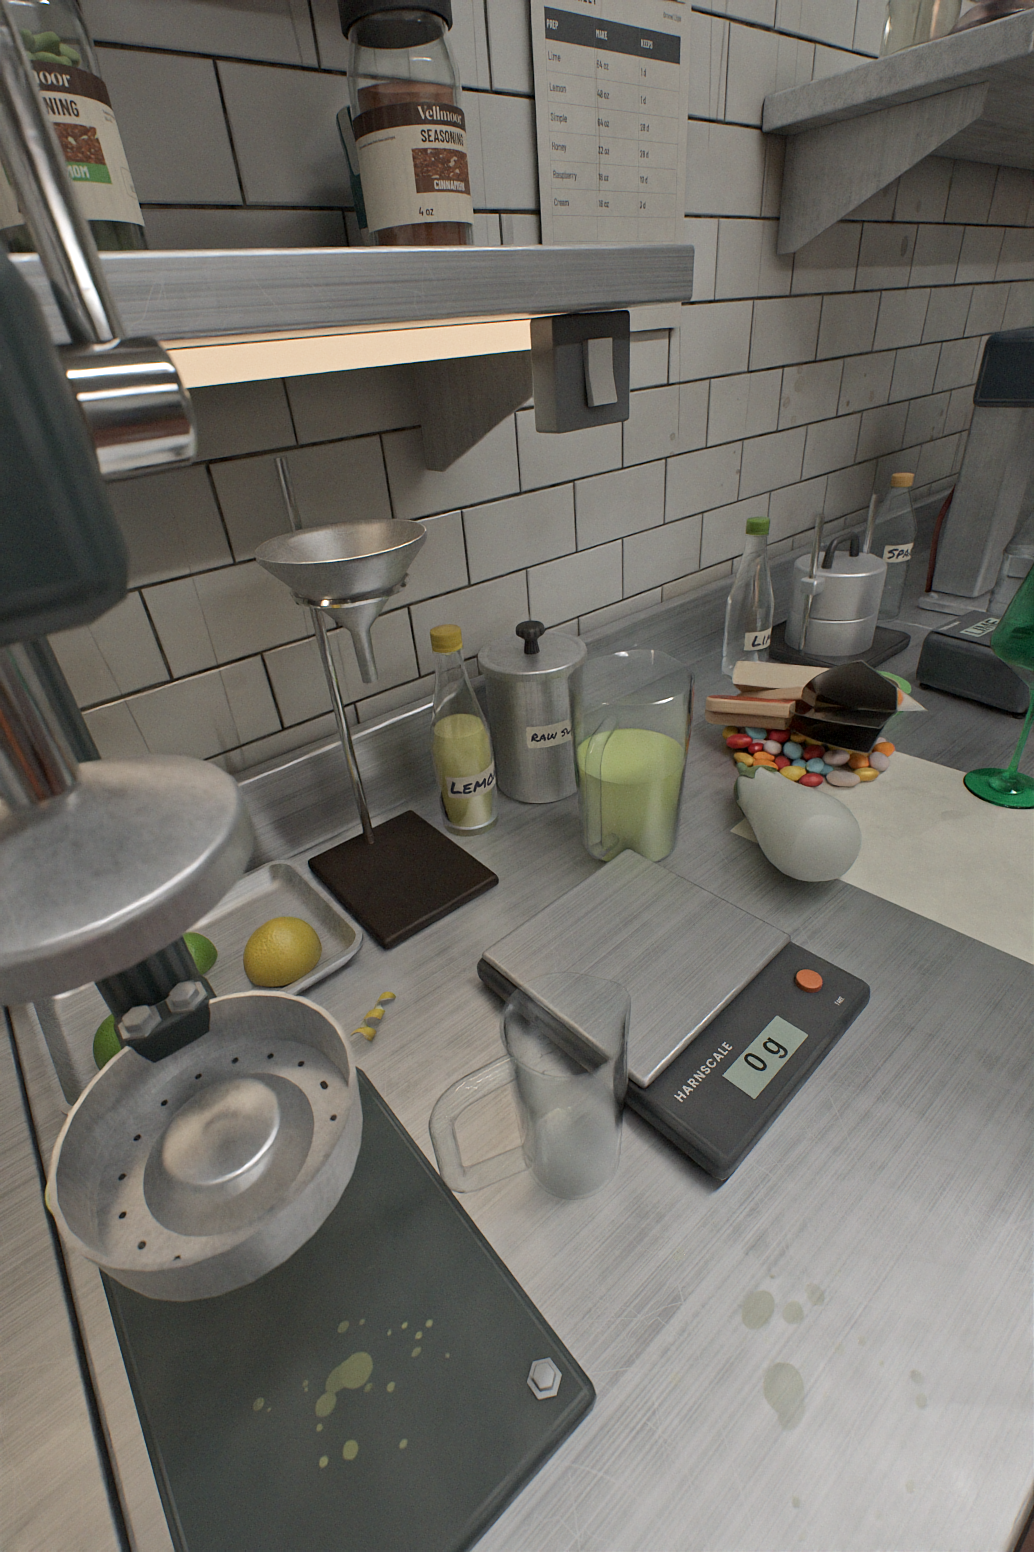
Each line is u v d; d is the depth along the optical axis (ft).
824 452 3.467
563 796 2.405
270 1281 1.176
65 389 0.415
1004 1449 0.962
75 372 0.504
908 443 3.963
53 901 0.487
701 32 2.185
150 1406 1.043
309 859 2.190
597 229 2.188
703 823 2.237
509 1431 0.987
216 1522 0.930
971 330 3.946
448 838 2.222
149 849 0.529
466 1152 1.392
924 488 4.294
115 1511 0.992
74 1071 1.614
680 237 2.401
